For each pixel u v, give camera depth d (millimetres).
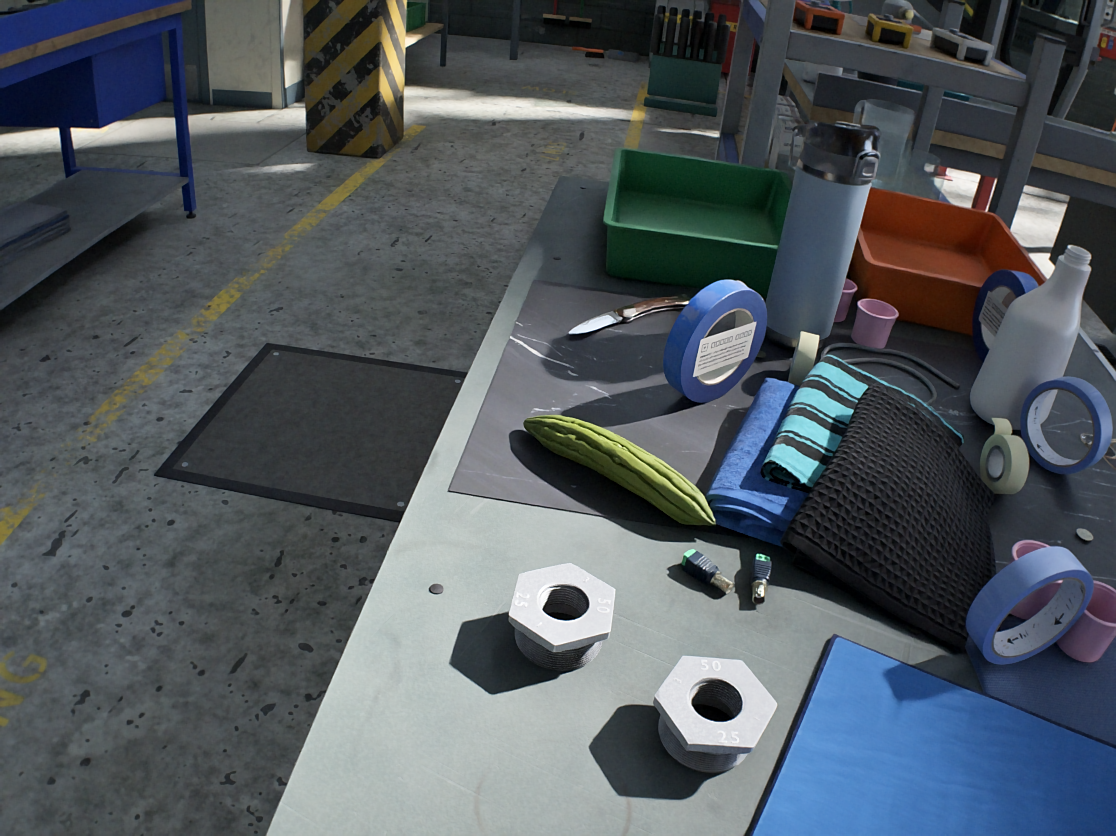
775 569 627
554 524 649
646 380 839
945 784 465
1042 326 758
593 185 1340
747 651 557
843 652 553
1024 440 791
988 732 498
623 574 610
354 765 457
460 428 744
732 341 788
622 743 488
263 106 4747
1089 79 6640
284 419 2146
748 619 582
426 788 450
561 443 703
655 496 651
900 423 684
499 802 447
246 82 4678
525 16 7204
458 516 646
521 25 7254
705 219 1242
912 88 2288
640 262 1022
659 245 1004
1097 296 2321
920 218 1258
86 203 2858
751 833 437
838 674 536
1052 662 560
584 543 634
